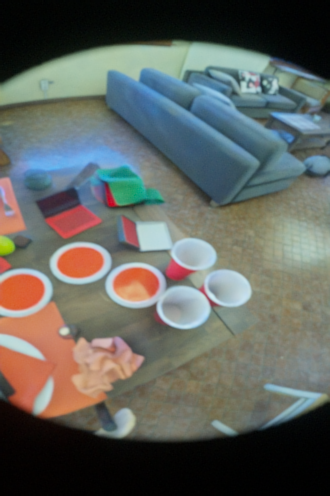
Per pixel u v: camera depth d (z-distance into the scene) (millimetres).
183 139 1757
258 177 1630
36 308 504
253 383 1126
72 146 2071
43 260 588
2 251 533
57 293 544
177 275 574
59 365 448
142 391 1023
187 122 1631
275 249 1738
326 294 1569
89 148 2094
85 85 2550
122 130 2395
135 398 996
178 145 1856
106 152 2099
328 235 1961
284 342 1300
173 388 1055
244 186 1742
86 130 2284
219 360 1180
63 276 557
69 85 2456
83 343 473
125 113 2316
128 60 2414
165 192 1902
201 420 970
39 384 398
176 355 506
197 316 453
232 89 2609
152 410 972
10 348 433
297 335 1341
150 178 1975
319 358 1266
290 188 2291
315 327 1394
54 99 2552
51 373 414
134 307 559
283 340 1307
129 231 631
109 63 2362
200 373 1122
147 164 2089
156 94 1835
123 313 545
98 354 448
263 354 1237
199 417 978
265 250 1713
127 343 504
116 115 2600
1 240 531
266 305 1434
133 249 659
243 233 1778
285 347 1283
